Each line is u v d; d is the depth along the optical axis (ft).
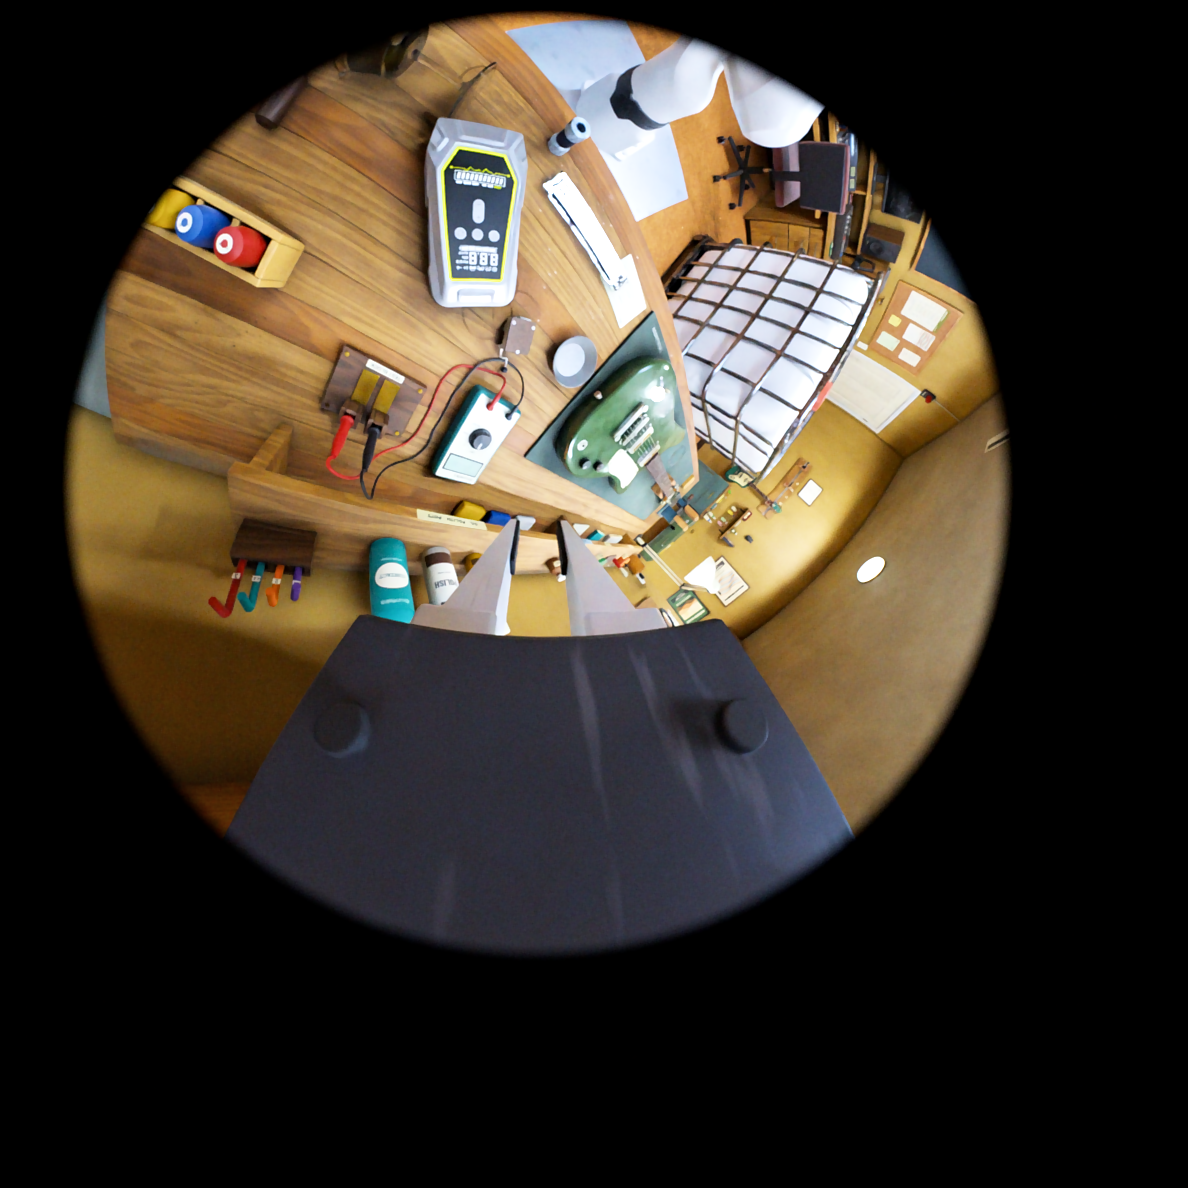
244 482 0.405
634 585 3.507
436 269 0.534
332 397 0.696
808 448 6.567
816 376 1.758
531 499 1.887
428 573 0.954
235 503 0.412
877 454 4.175
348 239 0.395
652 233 2.751
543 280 0.798
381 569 0.744
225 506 0.537
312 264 0.386
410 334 0.736
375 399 0.801
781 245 2.461
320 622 0.629
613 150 0.616
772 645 4.664
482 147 0.274
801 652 3.269
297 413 0.674
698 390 3.166
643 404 1.388
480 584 0.205
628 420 1.431
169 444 0.320
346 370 0.665
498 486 1.598
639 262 0.859
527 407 1.256
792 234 1.999
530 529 2.231
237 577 0.354
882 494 3.883
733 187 1.996
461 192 0.369
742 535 7.989
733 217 2.620
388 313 0.641
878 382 3.157
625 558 3.168
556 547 1.753
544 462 1.606
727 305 2.541
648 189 0.888
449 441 1.060
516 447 1.427
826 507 5.669
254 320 0.375
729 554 8.165
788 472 7.097
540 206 0.555
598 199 0.576
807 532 6.069
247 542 0.425
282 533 0.545
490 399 0.997
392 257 0.510
